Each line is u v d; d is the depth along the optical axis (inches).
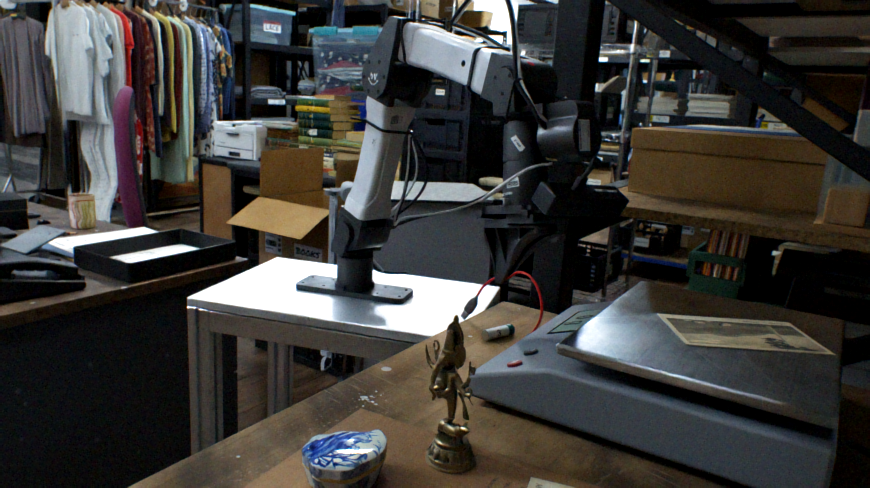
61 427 57.59
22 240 65.35
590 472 22.42
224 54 207.89
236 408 74.62
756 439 21.01
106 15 178.15
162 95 192.68
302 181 121.30
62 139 180.03
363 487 20.10
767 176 43.66
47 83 215.96
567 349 24.25
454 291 47.14
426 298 45.19
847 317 52.33
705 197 46.01
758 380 22.13
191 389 44.16
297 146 147.80
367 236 43.03
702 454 22.02
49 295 56.23
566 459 23.14
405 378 28.93
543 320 37.47
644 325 26.97
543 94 32.27
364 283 44.69
